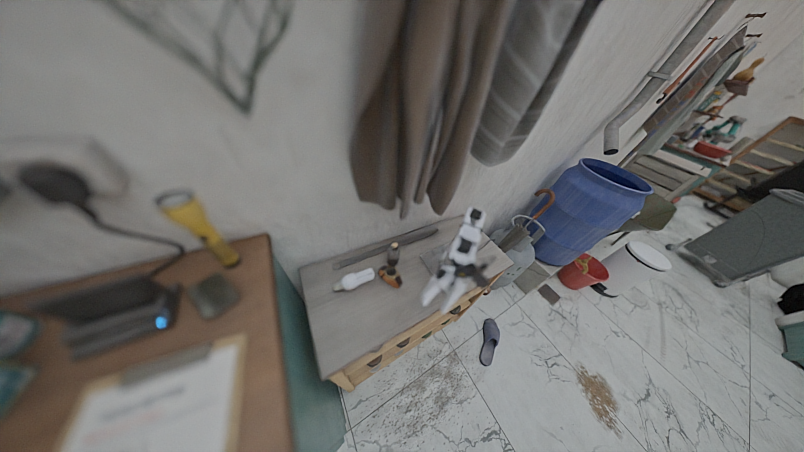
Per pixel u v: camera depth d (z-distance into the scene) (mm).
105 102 224
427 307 561
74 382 235
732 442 981
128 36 203
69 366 243
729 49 1136
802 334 1439
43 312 227
